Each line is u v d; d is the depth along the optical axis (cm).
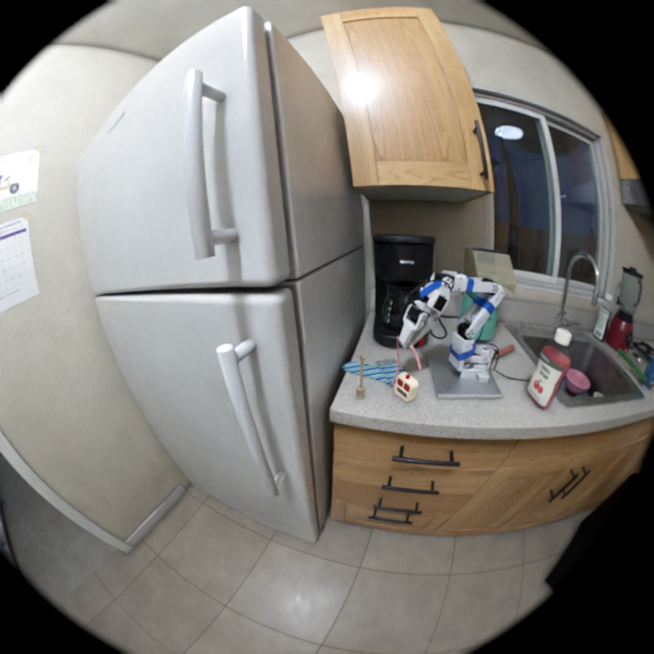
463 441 37.6
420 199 69.9
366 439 48.6
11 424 27.0
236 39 12.6
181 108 20.3
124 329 51.4
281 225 26.3
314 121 32.8
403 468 47.9
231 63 15.0
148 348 47.6
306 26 40.7
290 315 30.6
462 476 41.0
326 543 73.1
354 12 20.3
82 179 38.9
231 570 59.0
